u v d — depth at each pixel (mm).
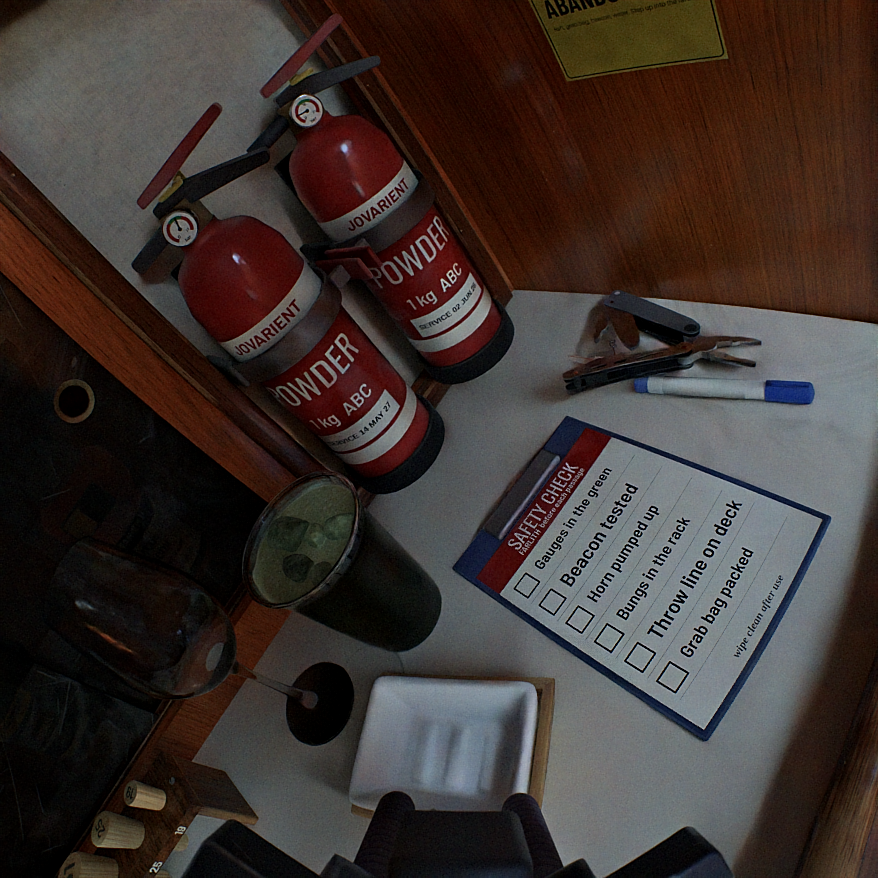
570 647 340
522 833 116
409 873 98
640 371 425
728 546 323
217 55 365
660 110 331
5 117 279
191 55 351
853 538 282
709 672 284
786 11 230
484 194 510
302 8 363
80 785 442
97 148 326
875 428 309
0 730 400
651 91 322
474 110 425
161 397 376
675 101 318
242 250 336
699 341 415
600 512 388
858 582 266
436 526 466
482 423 511
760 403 371
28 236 288
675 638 308
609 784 278
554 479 427
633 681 305
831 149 275
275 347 364
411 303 459
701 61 281
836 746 226
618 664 317
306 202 403
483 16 339
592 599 352
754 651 277
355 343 409
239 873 108
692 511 350
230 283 337
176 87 352
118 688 501
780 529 309
